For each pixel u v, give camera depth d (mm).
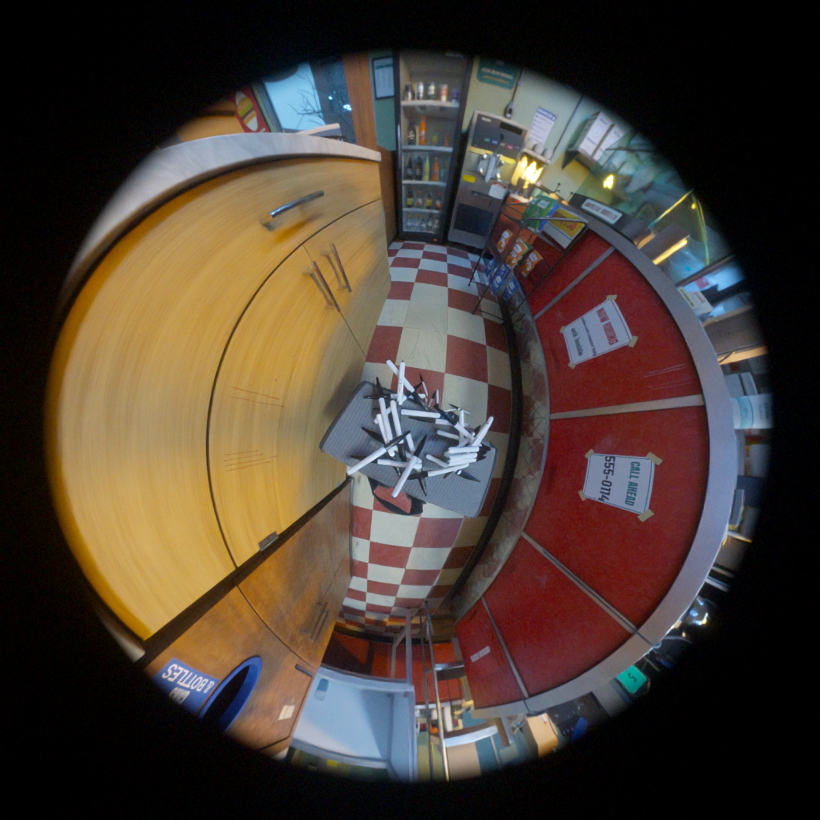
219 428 89
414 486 273
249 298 83
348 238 193
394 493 206
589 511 157
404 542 721
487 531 718
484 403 798
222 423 94
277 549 147
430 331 840
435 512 743
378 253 395
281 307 150
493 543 578
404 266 922
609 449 151
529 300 518
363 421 290
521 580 246
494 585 354
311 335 270
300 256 119
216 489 71
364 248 287
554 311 355
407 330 841
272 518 174
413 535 727
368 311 565
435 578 674
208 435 72
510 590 252
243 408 132
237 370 109
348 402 292
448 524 732
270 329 148
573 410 329
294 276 137
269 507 174
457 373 813
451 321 849
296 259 116
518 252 276
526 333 625
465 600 442
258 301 100
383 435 261
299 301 185
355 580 668
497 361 822
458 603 471
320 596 221
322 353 341
